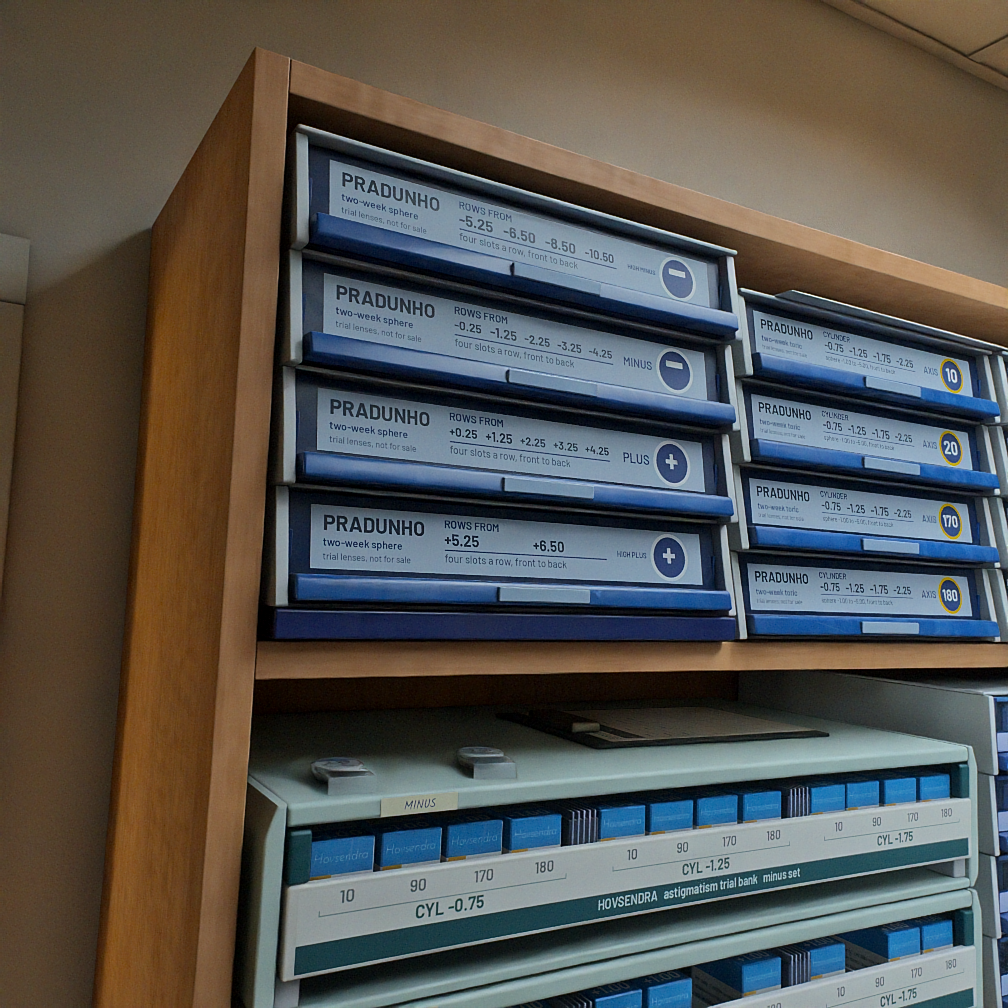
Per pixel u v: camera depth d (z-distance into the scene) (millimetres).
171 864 522
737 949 614
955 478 762
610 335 611
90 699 722
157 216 763
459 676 876
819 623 676
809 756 671
